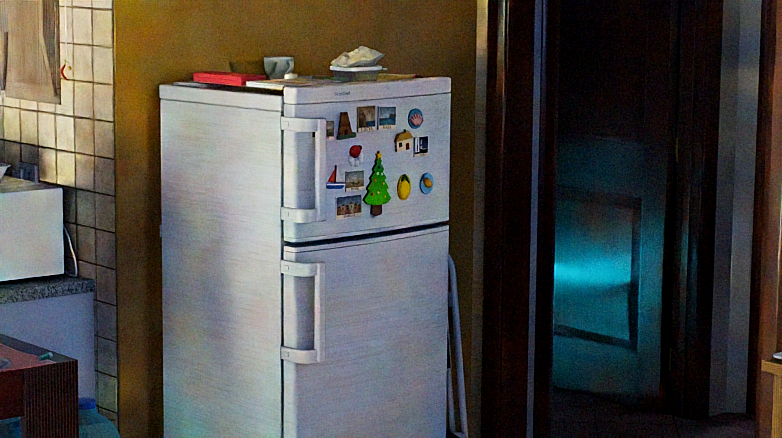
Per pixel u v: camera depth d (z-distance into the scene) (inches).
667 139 276.73
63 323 204.34
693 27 272.56
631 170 282.74
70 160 207.73
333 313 188.90
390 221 192.92
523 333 237.59
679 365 280.63
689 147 275.23
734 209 280.54
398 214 193.69
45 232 204.51
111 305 203.94
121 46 199.47
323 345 186.08
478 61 233.87
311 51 216.63
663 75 276.07
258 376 190.95
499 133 231.44
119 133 200.62
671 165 278.04
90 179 204.78
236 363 193.36
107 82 200.25
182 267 198.40
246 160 188.90
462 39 232.21
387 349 194.76
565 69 291.73
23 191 202.15
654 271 280.99
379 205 190.88
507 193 232.66
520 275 235.96
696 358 278.84
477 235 236.96
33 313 201.69
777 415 181.12
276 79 205.86
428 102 195.39
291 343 186.64
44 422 183.03
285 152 184.41
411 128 193.73
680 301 279.32
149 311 205.99
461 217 235.78
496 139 231.79
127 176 201.96
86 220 206.24
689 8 273.42
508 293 234.91
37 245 204.04
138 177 202.91
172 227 198.98
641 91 280.22
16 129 216.56
